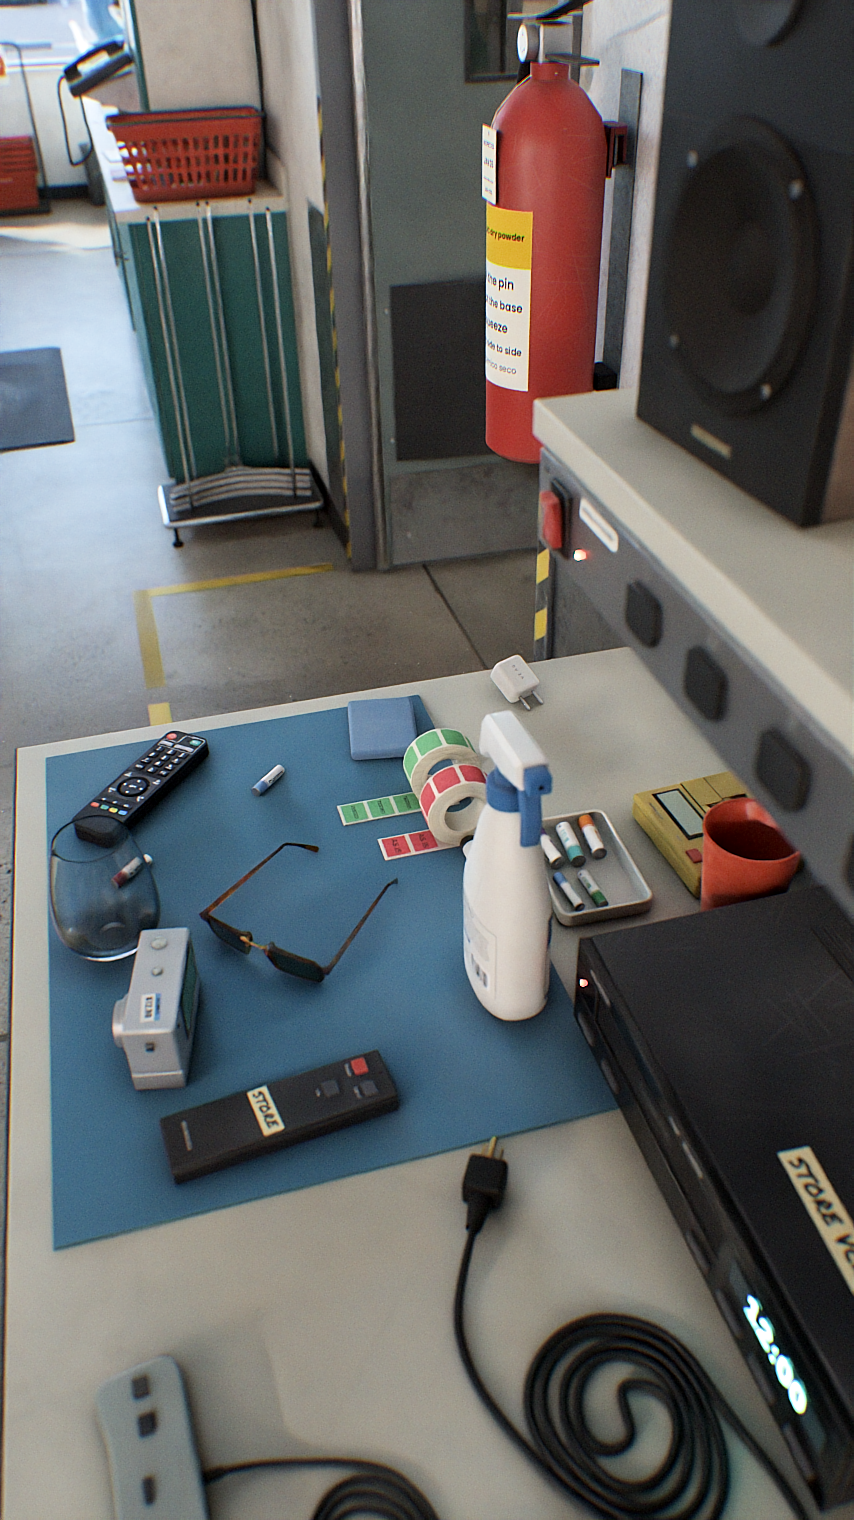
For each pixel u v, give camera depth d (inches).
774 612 19.07
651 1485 24.87
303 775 45.91
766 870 34.88
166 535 143.39
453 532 132.40
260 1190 30.99
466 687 50.97
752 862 34.66
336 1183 31.19
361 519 130.44
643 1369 27.03
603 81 50.91
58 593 131.67
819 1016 30.79
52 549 140.97
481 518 132.20
